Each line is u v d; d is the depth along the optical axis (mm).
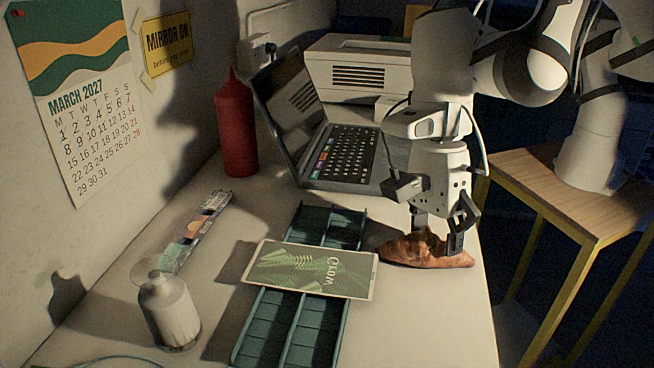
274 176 827
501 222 2177
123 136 575
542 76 401
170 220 682
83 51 460
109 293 519
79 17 442
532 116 1804
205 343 459
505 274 1802
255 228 670
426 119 482
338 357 446
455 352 453
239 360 436
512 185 873
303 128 859
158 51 633
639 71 644
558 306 785
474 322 494
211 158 896
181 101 742
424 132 487
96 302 502
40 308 430
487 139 1916
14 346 394
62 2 411
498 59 429
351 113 1162
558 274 1787
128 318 483
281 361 426
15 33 358
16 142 381
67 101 447
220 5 837
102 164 533
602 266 1823
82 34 453
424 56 480
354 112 1170
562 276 1773
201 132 843
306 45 1663
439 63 472
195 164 833
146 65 607
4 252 377
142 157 637
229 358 426
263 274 550
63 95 439
